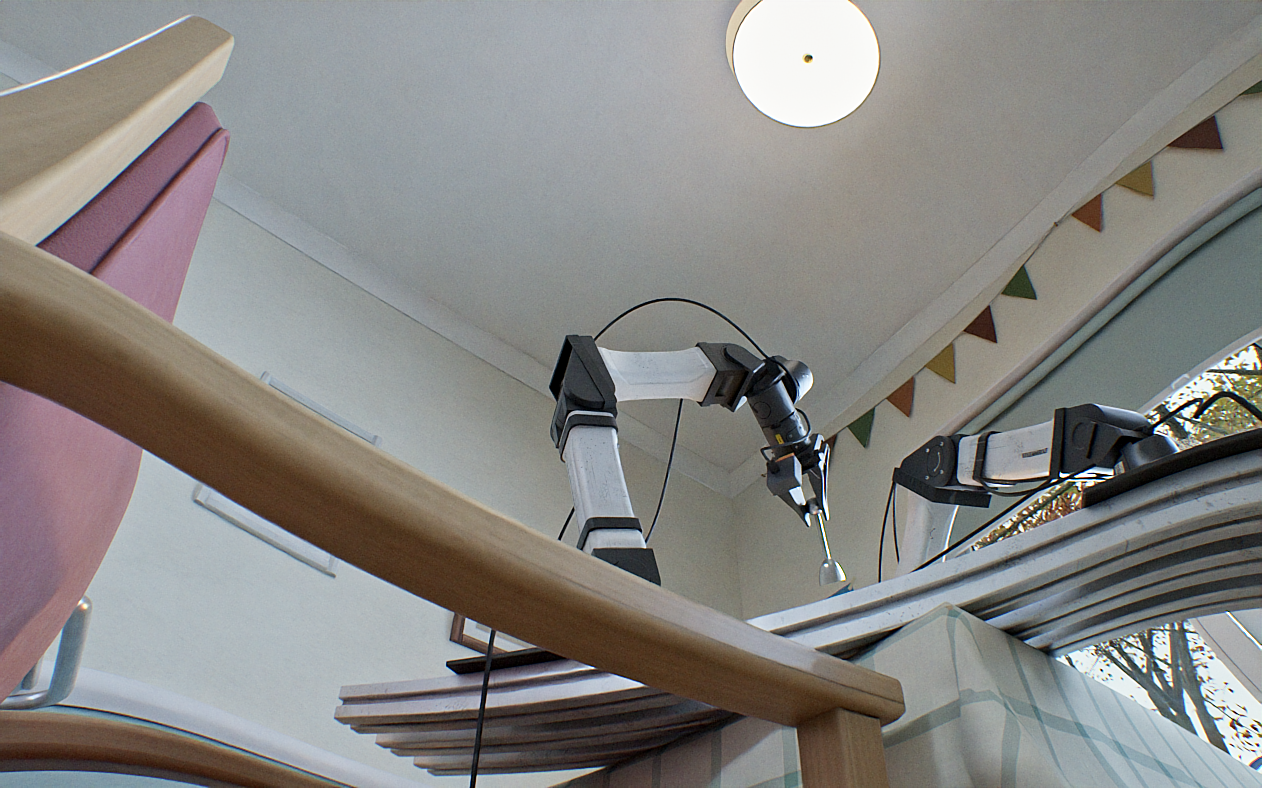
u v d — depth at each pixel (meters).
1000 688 0.352
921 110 1.934
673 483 2.767
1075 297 1.881
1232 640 1.237
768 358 1.008
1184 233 1.651
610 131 2.022
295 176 2.085
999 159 2.016
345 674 1.429
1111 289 1.786
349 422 1.899
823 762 0.307
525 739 0.565
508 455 2.278
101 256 0.240
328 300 2.157
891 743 0.366
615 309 2.433
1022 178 2.052
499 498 2.132
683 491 2.775
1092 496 0.411
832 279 2.340
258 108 1.918
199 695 1.161
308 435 0.215
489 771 0.639
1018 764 0.251
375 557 0.236
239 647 1.287
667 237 2.253
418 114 1.972
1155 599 0.449
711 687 0.300
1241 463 0.380
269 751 1.175
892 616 0.438
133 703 1.069
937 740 0.342
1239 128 1.623
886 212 2.169
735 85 1.921
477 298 2.407
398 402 2.102
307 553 1.550
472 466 2.143
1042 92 1.852
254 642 1.321
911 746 0.354
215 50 0.312
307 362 1.944
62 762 0.449
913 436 2.249
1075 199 2.022
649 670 0.288
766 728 0.464
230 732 1.145
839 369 2.589
